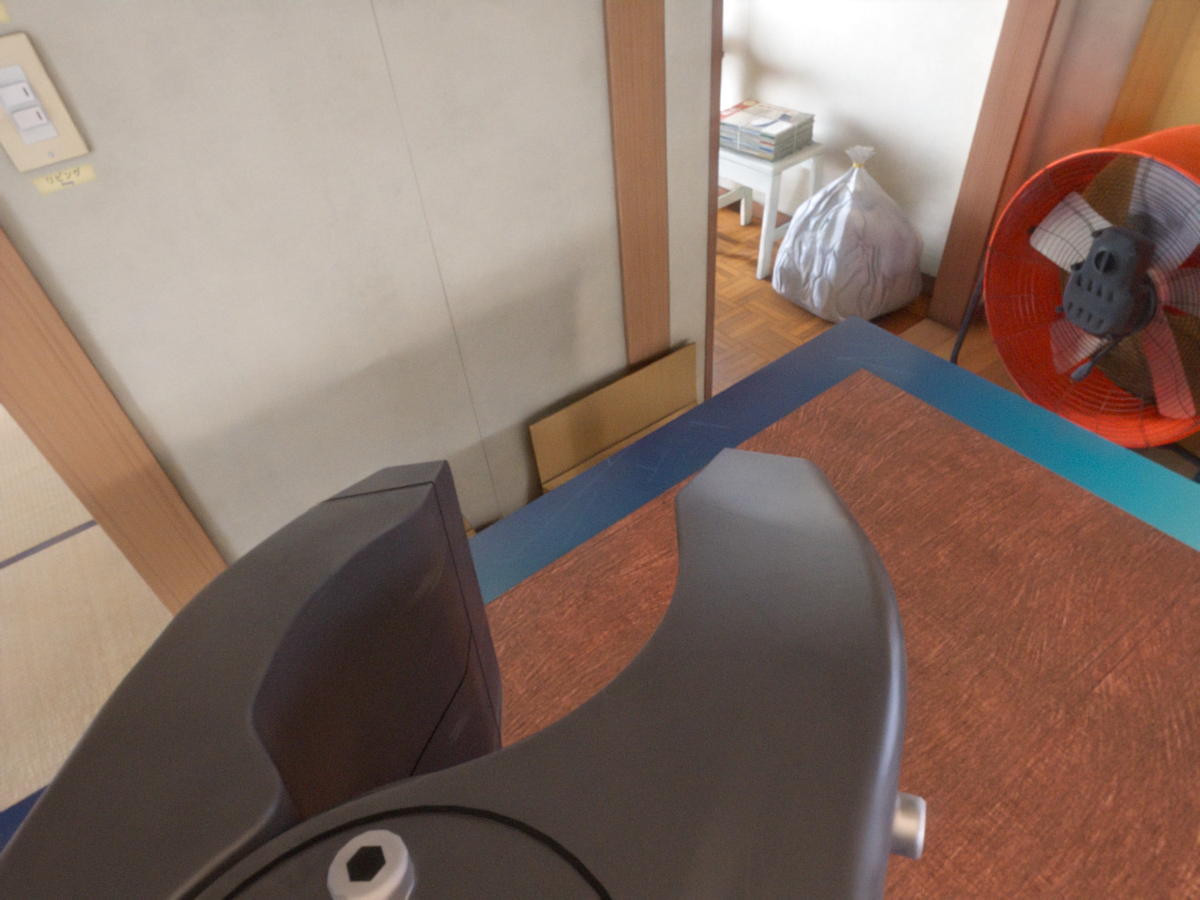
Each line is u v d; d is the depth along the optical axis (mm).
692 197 1352
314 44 882
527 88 1069
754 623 77
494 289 1218
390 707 110
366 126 966
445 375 1251
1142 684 554
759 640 75
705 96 1249
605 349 1444
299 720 86
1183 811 489
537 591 667
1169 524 657
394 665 111
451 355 1236
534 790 63
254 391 1066
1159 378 1678
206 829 63
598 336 1415
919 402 802
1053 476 709
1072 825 489
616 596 655
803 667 71
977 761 525
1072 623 595
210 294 961
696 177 1332
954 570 642
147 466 1018
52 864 62
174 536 1098
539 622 642
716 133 1300
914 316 2375
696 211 1376
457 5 954
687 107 1239
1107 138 1795
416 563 114
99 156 817
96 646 1728
